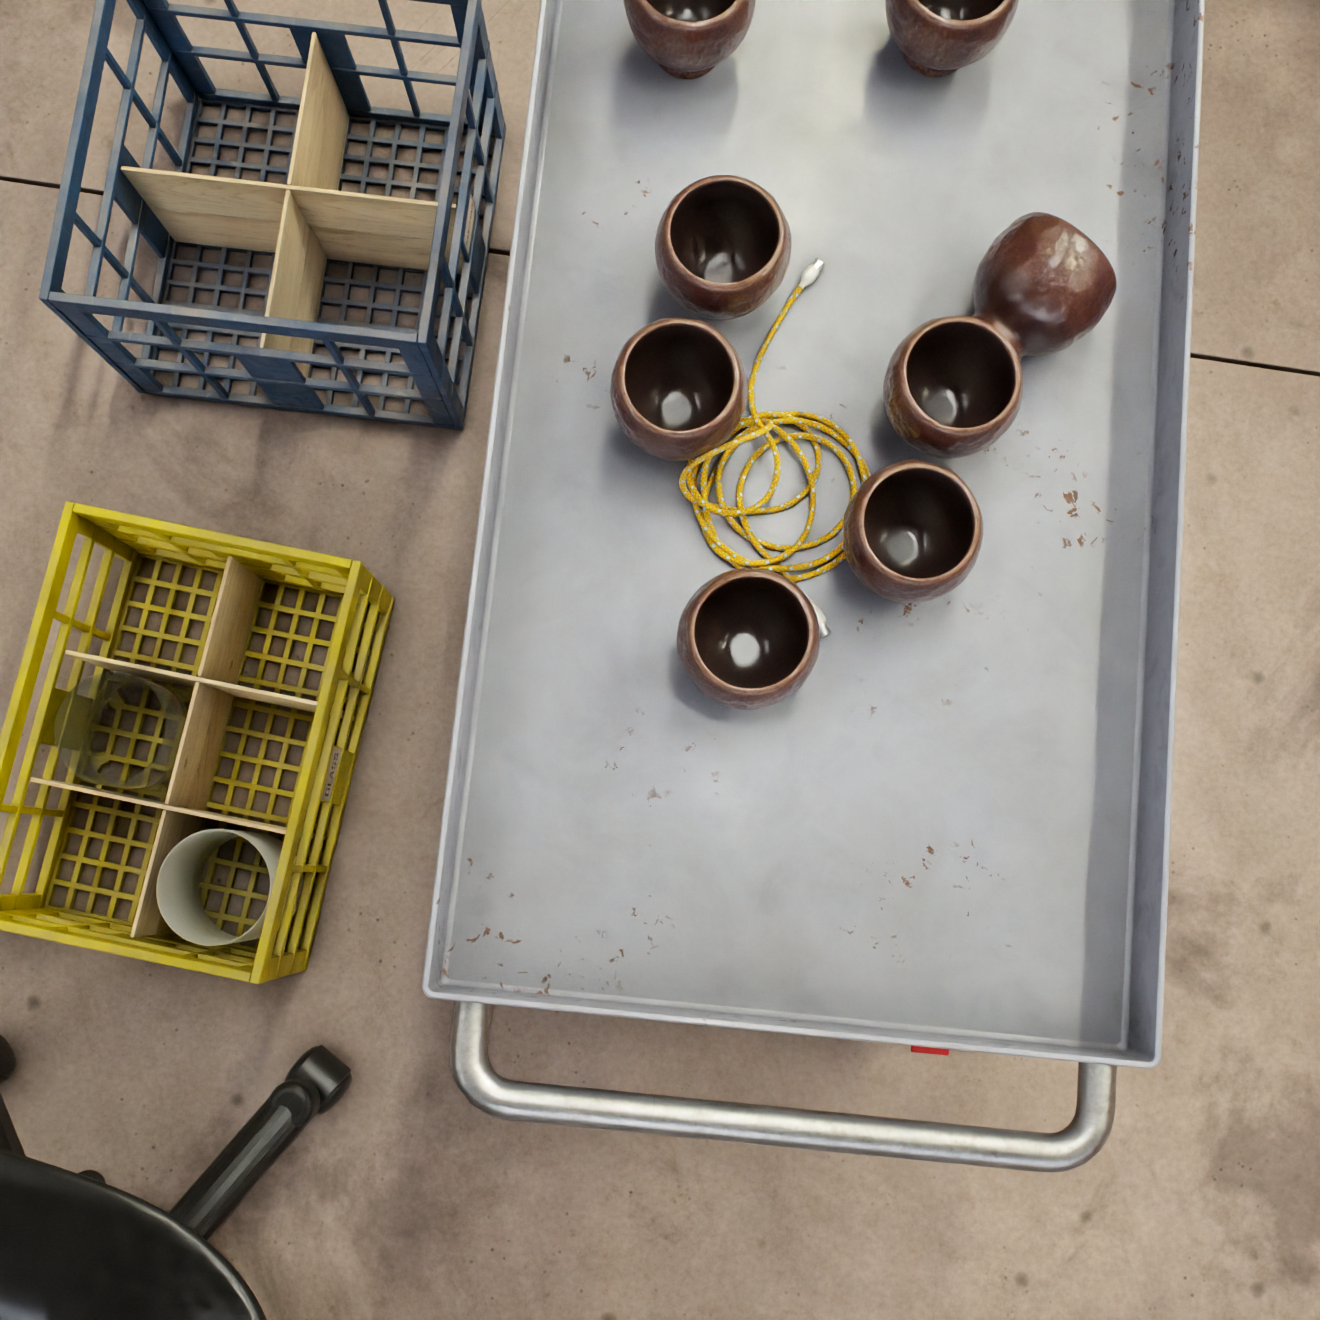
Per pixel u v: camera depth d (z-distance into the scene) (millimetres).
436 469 1575
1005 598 984
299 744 1518
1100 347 1013
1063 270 929
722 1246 1453
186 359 1590
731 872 952
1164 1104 1482
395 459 1576
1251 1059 1490
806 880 952
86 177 1622
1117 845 959
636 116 1035
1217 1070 1488
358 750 1526
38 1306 1019
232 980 1487
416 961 1493
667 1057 1481
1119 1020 941
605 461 995
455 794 924
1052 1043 937
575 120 1034
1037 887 954
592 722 966
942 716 971
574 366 1005
